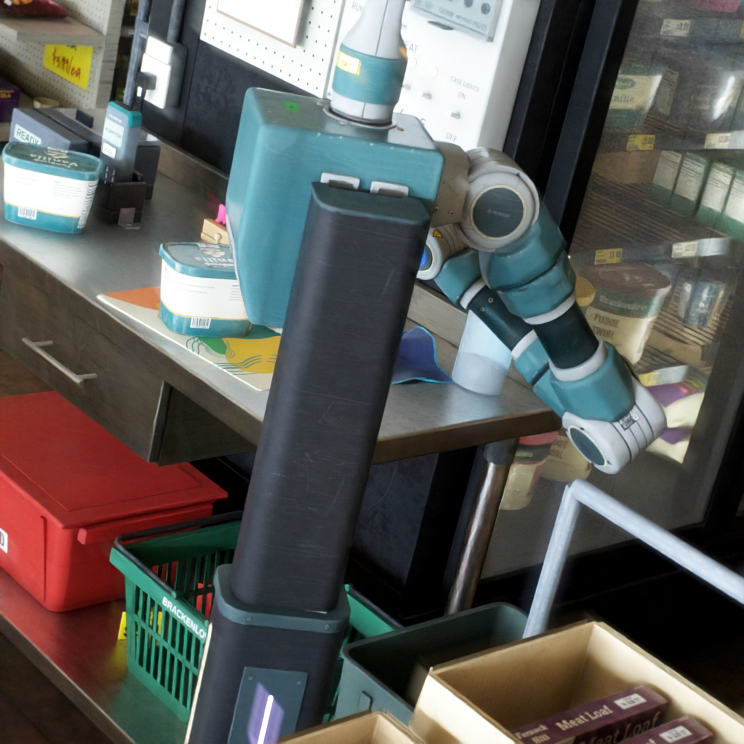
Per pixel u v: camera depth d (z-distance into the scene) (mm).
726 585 1857
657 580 3512
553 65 2677
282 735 1915
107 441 3232
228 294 2577
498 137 2699
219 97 3235
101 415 2682
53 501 2974
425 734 1646
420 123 1888
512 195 1870
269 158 1752
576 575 3246
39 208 2881
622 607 3463
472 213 1872
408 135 1824
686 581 3594
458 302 2149
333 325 1744
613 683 1800
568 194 2746
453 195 1859
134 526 3001
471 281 2123
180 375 2500
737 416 3410
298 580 1857
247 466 3285
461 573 2768
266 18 3038
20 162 2843
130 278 2774
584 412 2022
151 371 2572
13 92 6143
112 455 3182
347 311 1740
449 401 2580
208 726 1905
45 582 3022
